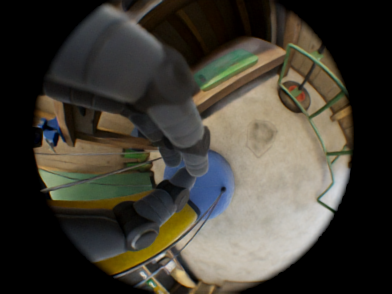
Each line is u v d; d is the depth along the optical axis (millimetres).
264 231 247
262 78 466
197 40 438
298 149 282
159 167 905
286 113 354
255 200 373
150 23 110
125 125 1069
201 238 461
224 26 346
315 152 193
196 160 55
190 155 54
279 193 297
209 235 441
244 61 307
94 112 217
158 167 915
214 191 379
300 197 193
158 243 144
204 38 457
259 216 318
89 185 307
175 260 347
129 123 1076
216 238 402
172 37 399
